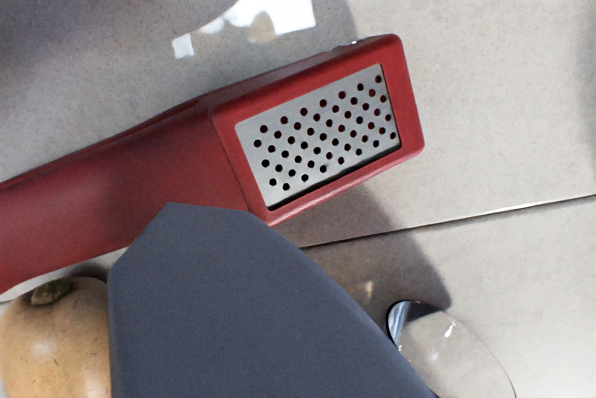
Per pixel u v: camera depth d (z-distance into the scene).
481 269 0.178
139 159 0.122
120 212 0.128
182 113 0.126
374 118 0.125
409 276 0.181
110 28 0.148
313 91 0.116
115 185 0.125
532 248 0.173
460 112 0.154
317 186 0.124
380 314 0.189
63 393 0.153
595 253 0.173
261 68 0.151
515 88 0.150
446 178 0.163
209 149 0.115
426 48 0.146
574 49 0.144
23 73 0.155
